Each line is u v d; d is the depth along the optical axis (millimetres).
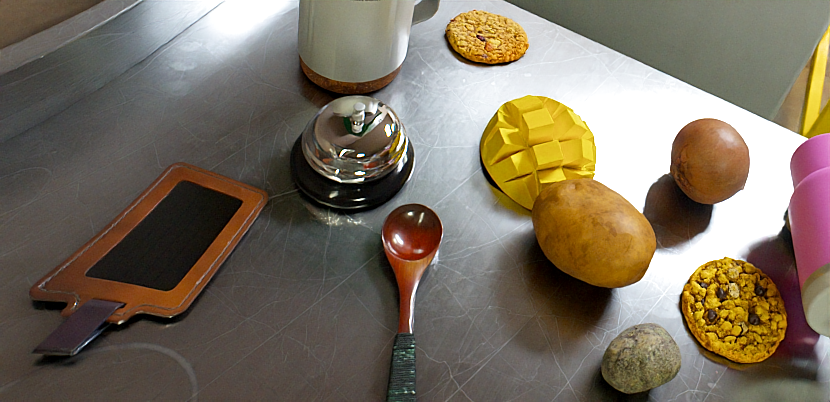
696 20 1349
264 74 616
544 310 558
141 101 556
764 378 582
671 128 740
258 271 500
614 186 664
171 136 545
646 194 671
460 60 706
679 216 666
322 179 552
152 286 466
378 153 553
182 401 435
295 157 560
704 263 636
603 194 580
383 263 538
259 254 508
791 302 643
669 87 782
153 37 582
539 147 613
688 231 658
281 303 490
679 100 773
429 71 683
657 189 679
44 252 469
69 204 491
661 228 650
